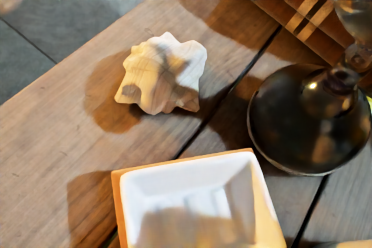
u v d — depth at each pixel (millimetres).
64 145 245
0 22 1094
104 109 267
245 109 304
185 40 325
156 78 247
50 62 1072
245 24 359
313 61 359
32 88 259
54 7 1180
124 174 199
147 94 254
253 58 341
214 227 223
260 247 211
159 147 264
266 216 212
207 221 224
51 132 247
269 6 358
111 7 1250
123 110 271
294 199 274
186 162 211
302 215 269
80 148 247
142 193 213
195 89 273
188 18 340
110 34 304
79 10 1203
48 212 221
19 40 1080
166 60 261
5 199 217
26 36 1093
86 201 230
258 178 220
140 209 205
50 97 260
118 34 307
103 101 270
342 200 285
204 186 233
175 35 325
